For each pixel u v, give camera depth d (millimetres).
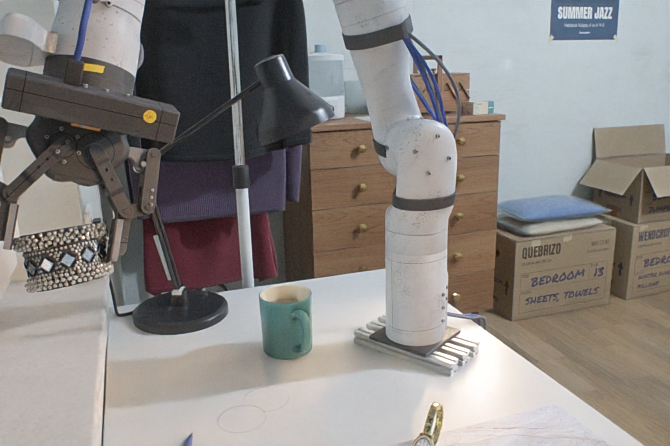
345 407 781
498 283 2807
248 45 1422
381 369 875
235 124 1196
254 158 1574
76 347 723
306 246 2305
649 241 2891
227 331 1012
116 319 1070
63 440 541
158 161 533
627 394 2115
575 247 2747
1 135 471
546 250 2699
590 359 2372
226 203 1580
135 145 1397
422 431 725
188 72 1397
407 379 845
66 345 729
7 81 408
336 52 2550
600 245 2792
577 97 3007
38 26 463
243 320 1054
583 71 2982
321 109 939
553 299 2782
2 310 840
